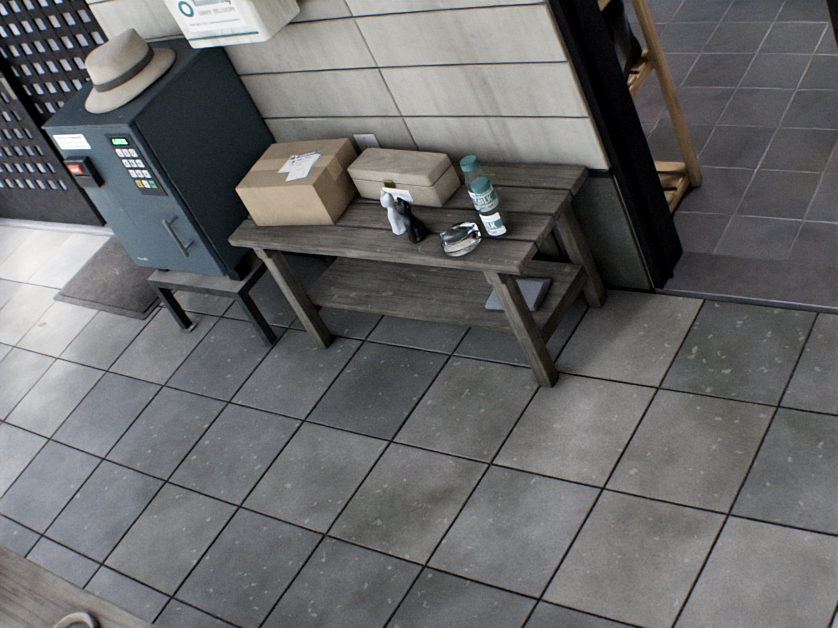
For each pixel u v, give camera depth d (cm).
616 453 245.7
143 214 307.0
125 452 315.1
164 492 295.2
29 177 432.5
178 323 349.2
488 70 253.4
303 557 258.5
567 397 264.6
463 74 258.6
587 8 238.4
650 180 268.3
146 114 280.2
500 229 246.3
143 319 364.5
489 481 254.4
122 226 319.5
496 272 243.9
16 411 355.0
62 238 437.2
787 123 309.9
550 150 262.2
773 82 327.7
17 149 422.2
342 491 270.1
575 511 238.1
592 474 244.0
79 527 297.8
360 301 298.4
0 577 176.3
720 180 302.6
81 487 311.6
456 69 258.6
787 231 276.7
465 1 241.0
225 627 250.7
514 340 287.0
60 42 353.6
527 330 257.1
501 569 234.1
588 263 275.4
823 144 296.6
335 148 280.9
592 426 254.6
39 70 375.9
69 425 336.5
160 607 263.1
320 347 315.5
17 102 391.6
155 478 301.3
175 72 286.7
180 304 362.8
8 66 384.1
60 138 300.7
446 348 294.9
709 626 203.6
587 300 283.9
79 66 360.0
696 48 358.8
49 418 343.9
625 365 264.9
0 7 358.9
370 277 304.9
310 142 288.7
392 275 301.6
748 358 250.8
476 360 287.0
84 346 367.7
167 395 327.8
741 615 202.4
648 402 253.3
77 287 398.7
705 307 268.6
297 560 258.5
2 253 451.7
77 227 438.5
